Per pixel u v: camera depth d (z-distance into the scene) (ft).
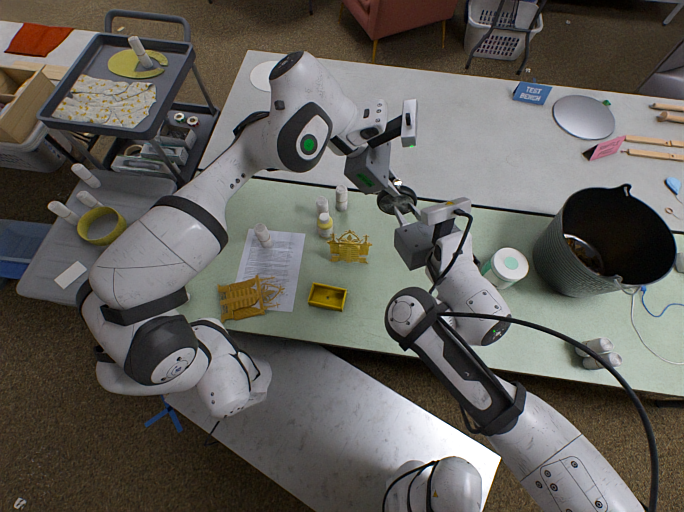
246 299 3.432
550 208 4.051
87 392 5.301
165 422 5.151
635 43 9.372
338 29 9.312
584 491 1.249
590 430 5.248
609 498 1.224
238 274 3.596
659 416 5.357
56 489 4.764
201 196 1.572
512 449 1.417
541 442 1.370
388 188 2.363
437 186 4.148
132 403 5.251
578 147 4.472
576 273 3.079
